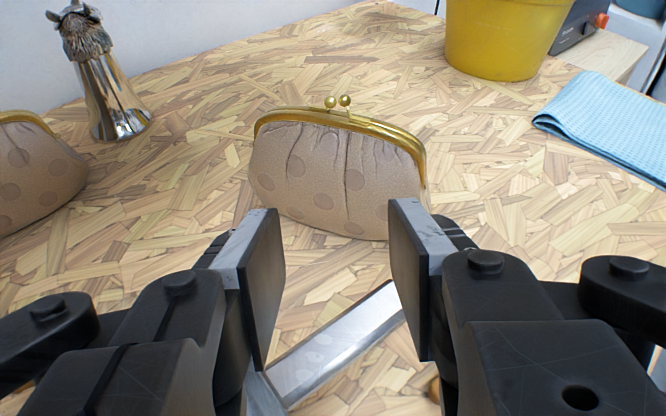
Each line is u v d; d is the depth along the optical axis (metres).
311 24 0.585
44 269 0.258
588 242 0.267
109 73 0.335
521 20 0.375
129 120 0.365
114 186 0.321
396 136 0.209
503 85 0.437
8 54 0.364
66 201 0.299
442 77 0.451
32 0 0.352
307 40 0.539
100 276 0.254
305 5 0.597
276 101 0.416
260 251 0.073
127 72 0.471
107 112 0.351
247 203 0.303
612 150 0.334
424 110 0.398
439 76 0.453
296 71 0.468
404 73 0.459
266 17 0.563
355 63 0.481
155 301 0.050
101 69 0.327
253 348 0.066
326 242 0.273
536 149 0.348
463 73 0.459
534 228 0.278
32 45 0.377
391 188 0.223
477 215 0.289
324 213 0.255
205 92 0.435
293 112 0.224
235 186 0.318
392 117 0.389
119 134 0.363
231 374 0.056
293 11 0.589
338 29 0.568
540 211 0.291
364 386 0.201
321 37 0.546
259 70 0.472
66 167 0.282
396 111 0.397
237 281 0.062
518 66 0.422
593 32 0.900
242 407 0.057
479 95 0.420
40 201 0.279
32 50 0.380
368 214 0.241
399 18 0.601
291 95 0.425
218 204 0.303
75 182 0.295
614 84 0.423
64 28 0.293
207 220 0.290
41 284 0.248
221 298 0.053
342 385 0.202
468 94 0.421
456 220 0.286
